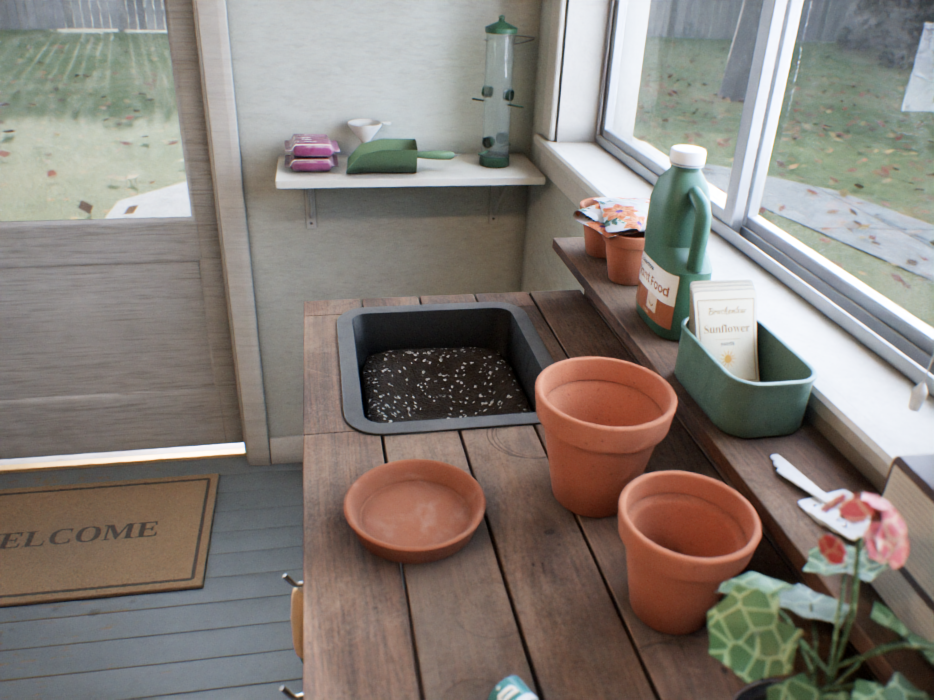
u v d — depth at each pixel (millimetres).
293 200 1960
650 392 862
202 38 1738
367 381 1202
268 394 2208
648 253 1027
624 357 1180
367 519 821
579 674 667
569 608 733
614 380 889
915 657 571
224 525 2064
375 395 1164
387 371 1230
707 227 937
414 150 1740
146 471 2251
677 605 680
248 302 2050
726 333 895
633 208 1158
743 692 559
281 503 2154
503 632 705
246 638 1739
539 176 1828
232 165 1877
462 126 1954
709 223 936
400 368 1246
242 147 1875
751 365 903
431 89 1896
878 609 509
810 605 532
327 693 640
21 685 1599
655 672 672
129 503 2108
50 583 1839
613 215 1146
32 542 1958
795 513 714
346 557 781
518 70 1914
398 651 681
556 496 868
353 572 763
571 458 807
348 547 793
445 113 1930
